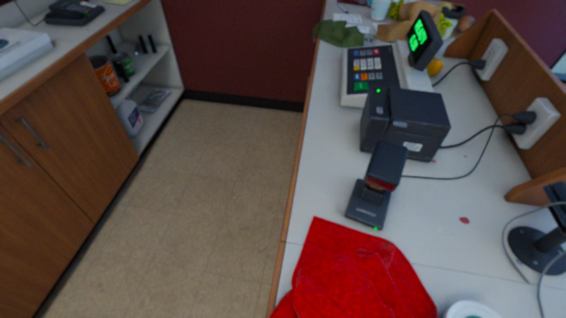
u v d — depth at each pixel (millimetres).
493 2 1567
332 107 941
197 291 1423
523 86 815
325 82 1039
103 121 1513
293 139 2157
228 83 2296
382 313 492
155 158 2024
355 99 908
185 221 1688
